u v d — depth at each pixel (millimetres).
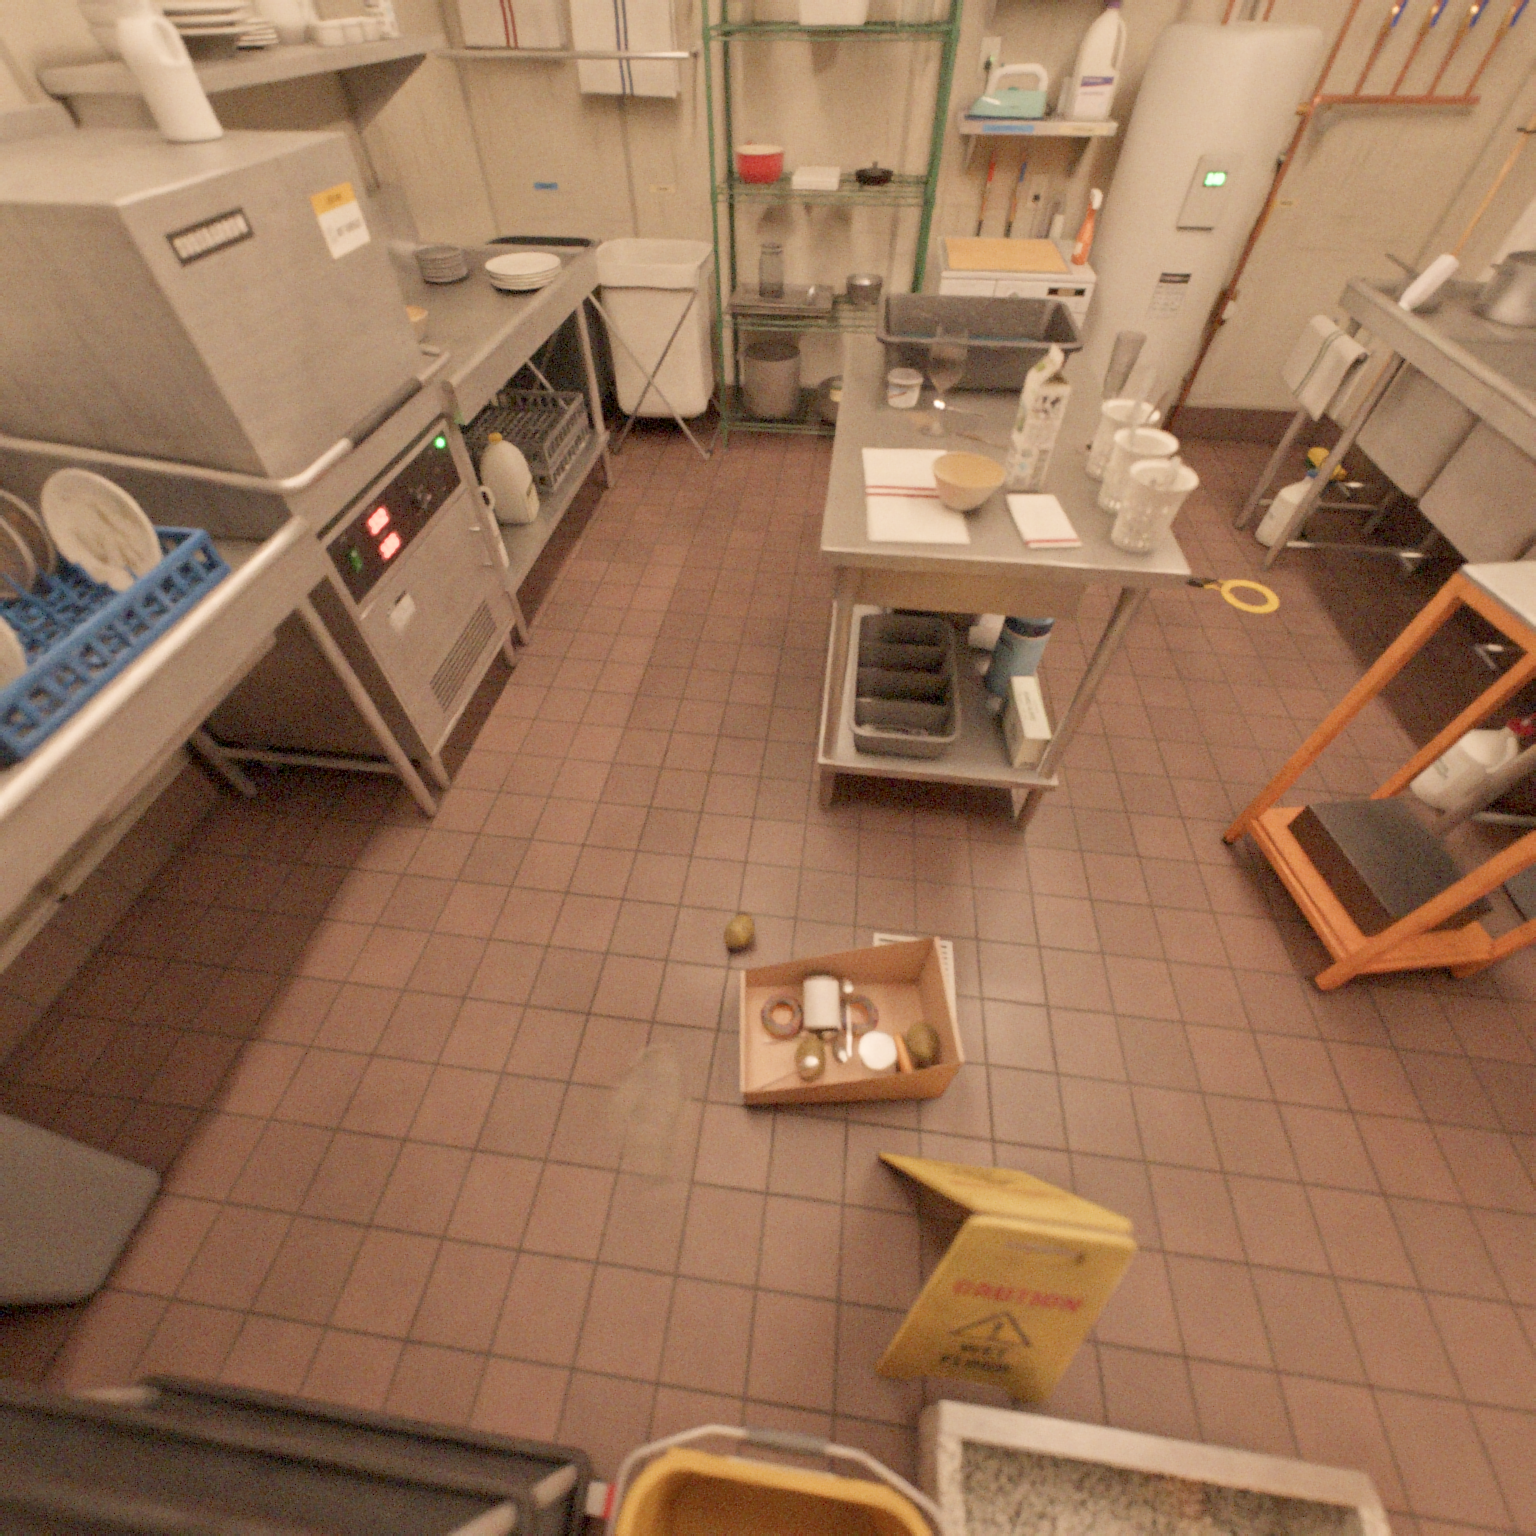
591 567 2874
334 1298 1300
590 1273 1323
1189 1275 1318
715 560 2904
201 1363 1240
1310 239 2967
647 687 2395
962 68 2710
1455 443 1999
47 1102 1527
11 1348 1255
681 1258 1338
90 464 1342
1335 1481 963
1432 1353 1243
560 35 2712
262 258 1248
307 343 1367
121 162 1206
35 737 1030
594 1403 1204
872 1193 1408
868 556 1340
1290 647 2522
